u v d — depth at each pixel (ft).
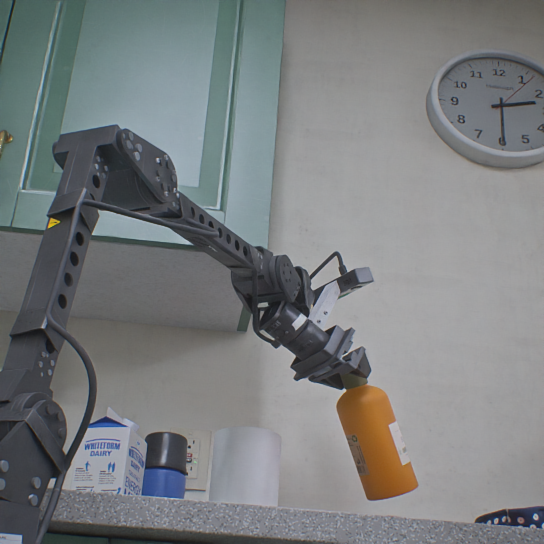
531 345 6.908
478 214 7.340
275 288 5.252
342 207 7.243
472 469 6.464
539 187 7.505
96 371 6.489
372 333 6.820
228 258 4.922
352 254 7.078
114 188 4.094
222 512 4.101
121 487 5.467
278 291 5.281
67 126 6.000
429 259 7.127
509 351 6.870
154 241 5.715
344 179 7.352
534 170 7.570
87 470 5.554
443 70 7.711
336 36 7.945
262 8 6.563
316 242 7.090
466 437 6.557
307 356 5.434
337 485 6.322
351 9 8.087
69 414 6.342
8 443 3.009
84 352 3.270
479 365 6.798
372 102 7.693
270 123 6.162
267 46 6.426
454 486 6.401
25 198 5.748
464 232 7.258
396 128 7.607
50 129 5.992
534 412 6.688
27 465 3.076
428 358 6.781
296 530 4.101
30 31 6.279
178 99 6.173
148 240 5.712
